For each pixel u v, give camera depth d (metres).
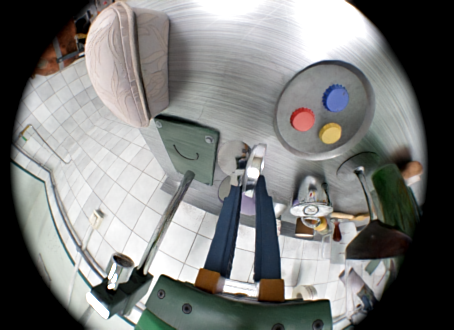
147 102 0.110
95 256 0.230
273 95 0.098
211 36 0.065
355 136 0.071
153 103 0.120
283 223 0.449
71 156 0.484
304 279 0.286
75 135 0.562
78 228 0.262
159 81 0.106
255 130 0.146
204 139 0.183
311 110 0.087
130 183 0.487
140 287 0.109
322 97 0.070
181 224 0.425
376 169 0.075
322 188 0.135
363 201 0.136
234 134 0.166
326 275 0.272
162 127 0.195
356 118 0.060
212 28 0.058
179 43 0.075
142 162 0.570
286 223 0.449
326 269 0.294
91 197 0.383
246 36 0.058
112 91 0.066
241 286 0.290
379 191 0.089
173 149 0.251
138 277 0.133
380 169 0.069
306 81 0.068
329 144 0.103
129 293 0.078
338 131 0.080
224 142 0.189
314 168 0.150
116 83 0.061
